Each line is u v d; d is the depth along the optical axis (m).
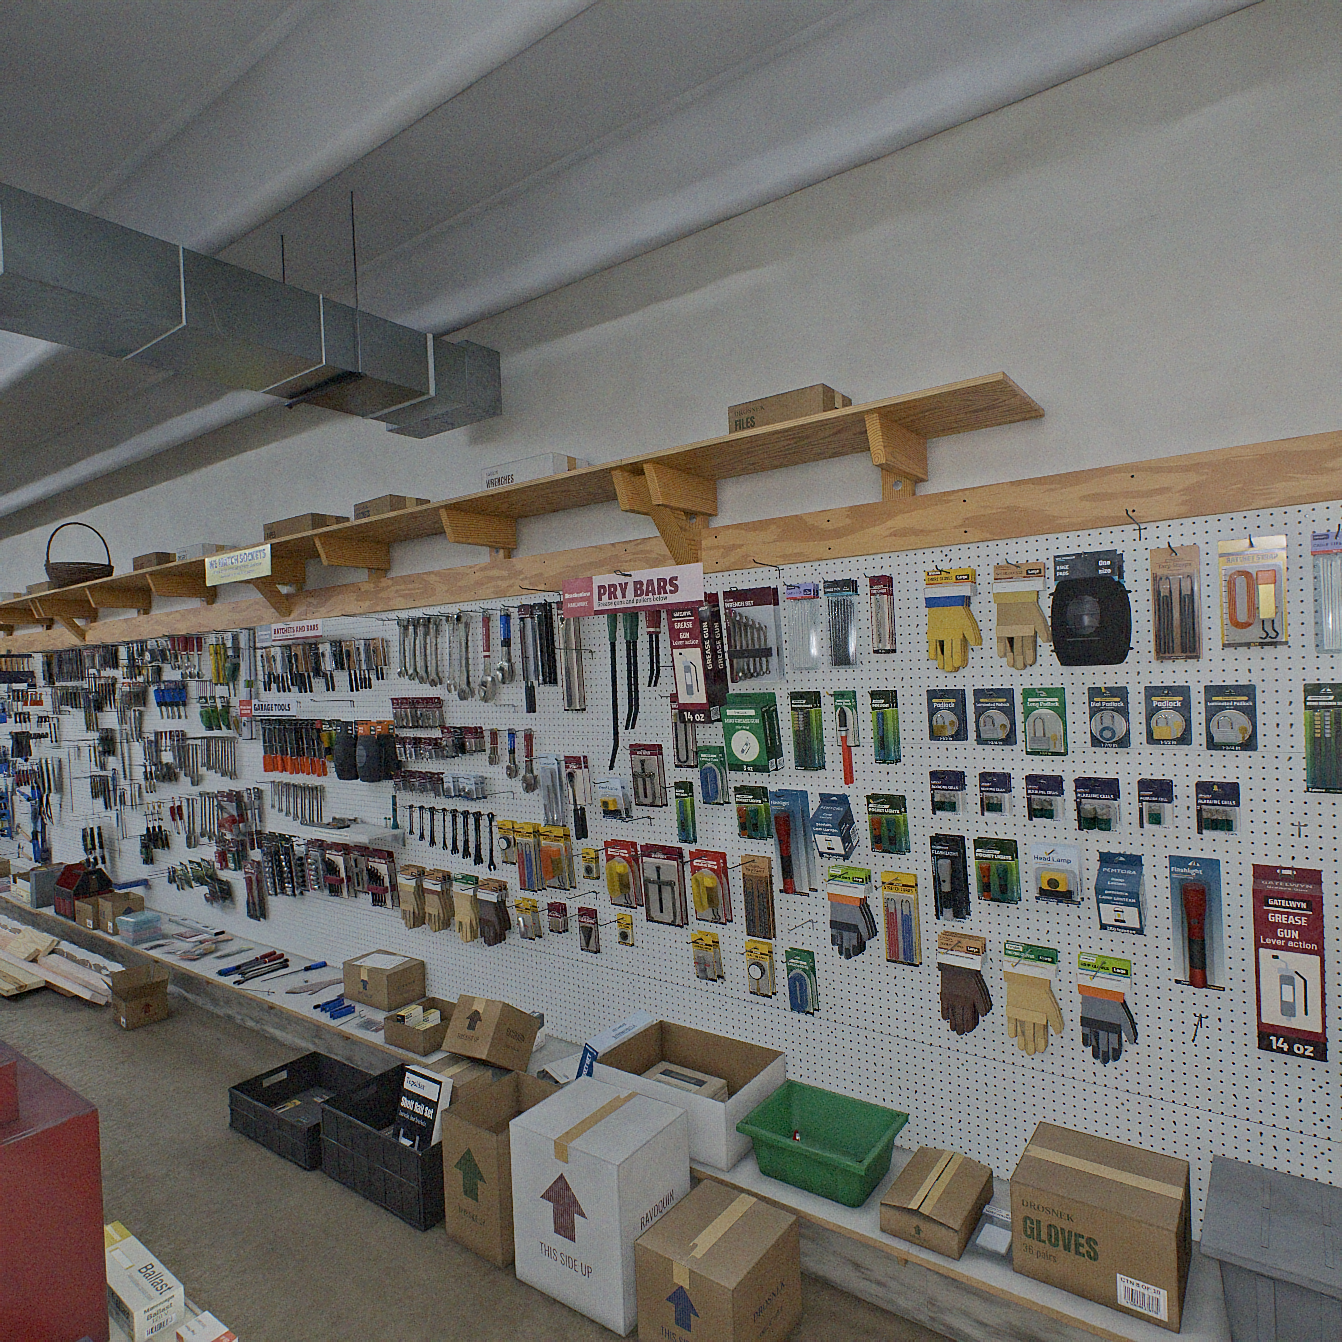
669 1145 2.350
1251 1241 1.708
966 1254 2.046
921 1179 2.210
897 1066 2.504
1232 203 1.987
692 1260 2.061
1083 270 2.179
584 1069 2.753
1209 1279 1.934
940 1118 2.432
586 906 3.226
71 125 2.330
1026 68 1.848
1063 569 2.052
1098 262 2.158
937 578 2.313
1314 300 1.903
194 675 4.882
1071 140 2.185
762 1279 2.063
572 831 3.255
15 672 6.508
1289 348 1.933
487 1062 2.957
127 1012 4.234
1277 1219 1.770
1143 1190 1.921
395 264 3.130
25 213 2.003
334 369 2.674
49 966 5.099
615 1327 2.187
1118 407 2.143
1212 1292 1.895
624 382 3.089
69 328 2.291
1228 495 1.953
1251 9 1.952
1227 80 1.984
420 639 3.693
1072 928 2.204
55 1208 1.090
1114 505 2.093
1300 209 1.912
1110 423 2.155
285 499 4.479
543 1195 2.324
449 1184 2.571
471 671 3.570
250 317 2.436
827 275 2.601
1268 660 1.936
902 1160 2.437
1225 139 1.990
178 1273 2.474
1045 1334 1.992
